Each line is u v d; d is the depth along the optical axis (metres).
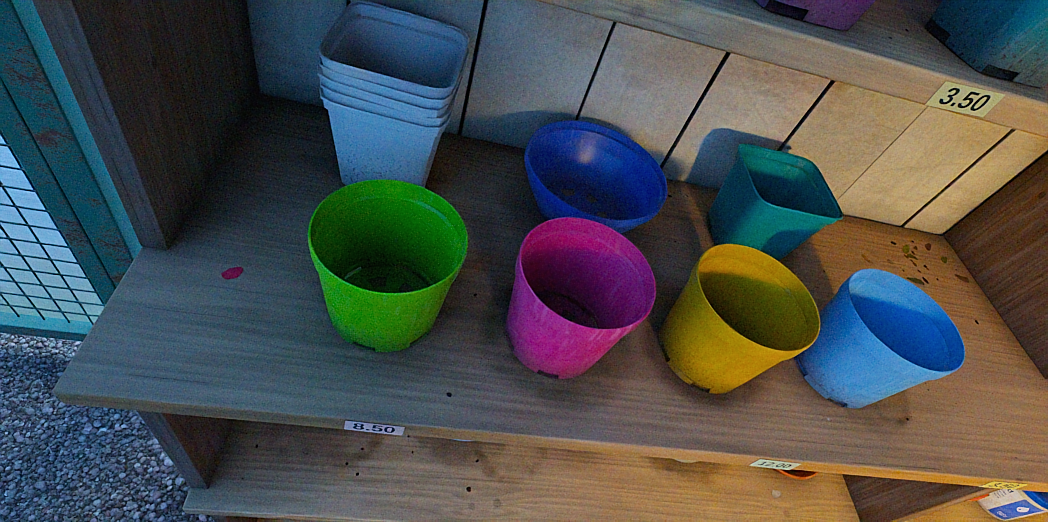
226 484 0.740
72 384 0.408
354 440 0.823
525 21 0.612
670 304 0.629
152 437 1.200
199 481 0.707
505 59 0.647
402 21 0.573
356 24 0.563
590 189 0.724
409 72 0.609
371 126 0.533
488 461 0.856
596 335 0.439
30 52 0.682
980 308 0.790
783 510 0.937
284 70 0.660
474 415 0.477
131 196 0.447
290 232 0.552
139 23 0.397
